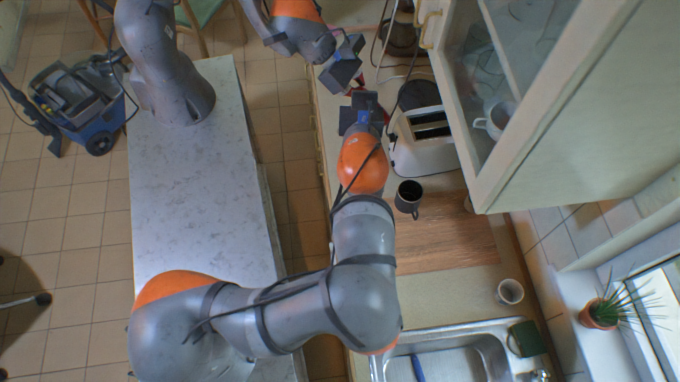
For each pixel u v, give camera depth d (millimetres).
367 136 1102
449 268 1408
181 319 879
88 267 2335
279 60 2986
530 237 1353
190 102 1559
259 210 1465
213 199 1482
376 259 892
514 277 1399
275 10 1152
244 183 1510
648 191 874
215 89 1691
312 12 1164
